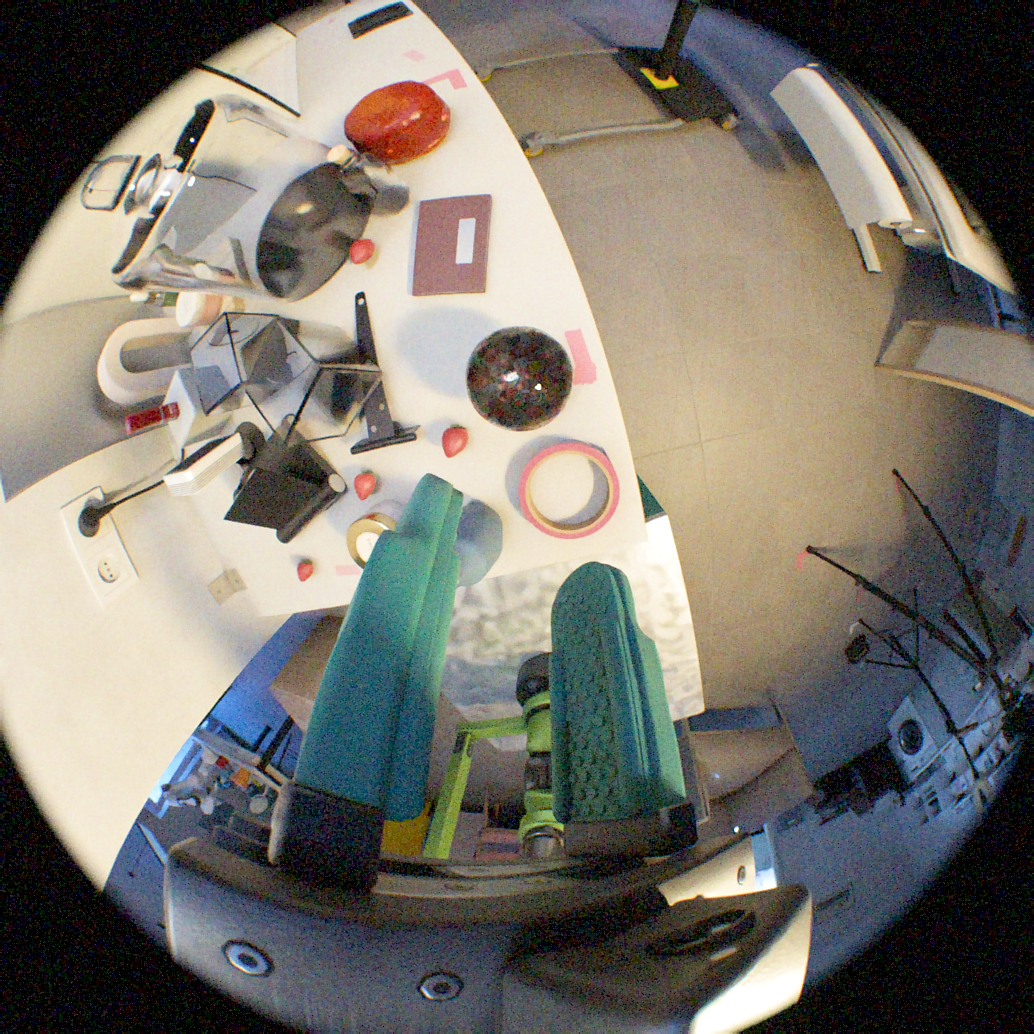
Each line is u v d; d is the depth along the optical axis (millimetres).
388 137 134
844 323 667
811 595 1139
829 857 1262
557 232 207
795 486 964
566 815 57
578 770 64
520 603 546
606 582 91
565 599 103
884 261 460
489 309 243
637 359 890
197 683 318
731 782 1055
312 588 403
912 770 925
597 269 788
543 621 557
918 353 471
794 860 1577
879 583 1055
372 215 207
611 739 62
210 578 402
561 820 57
